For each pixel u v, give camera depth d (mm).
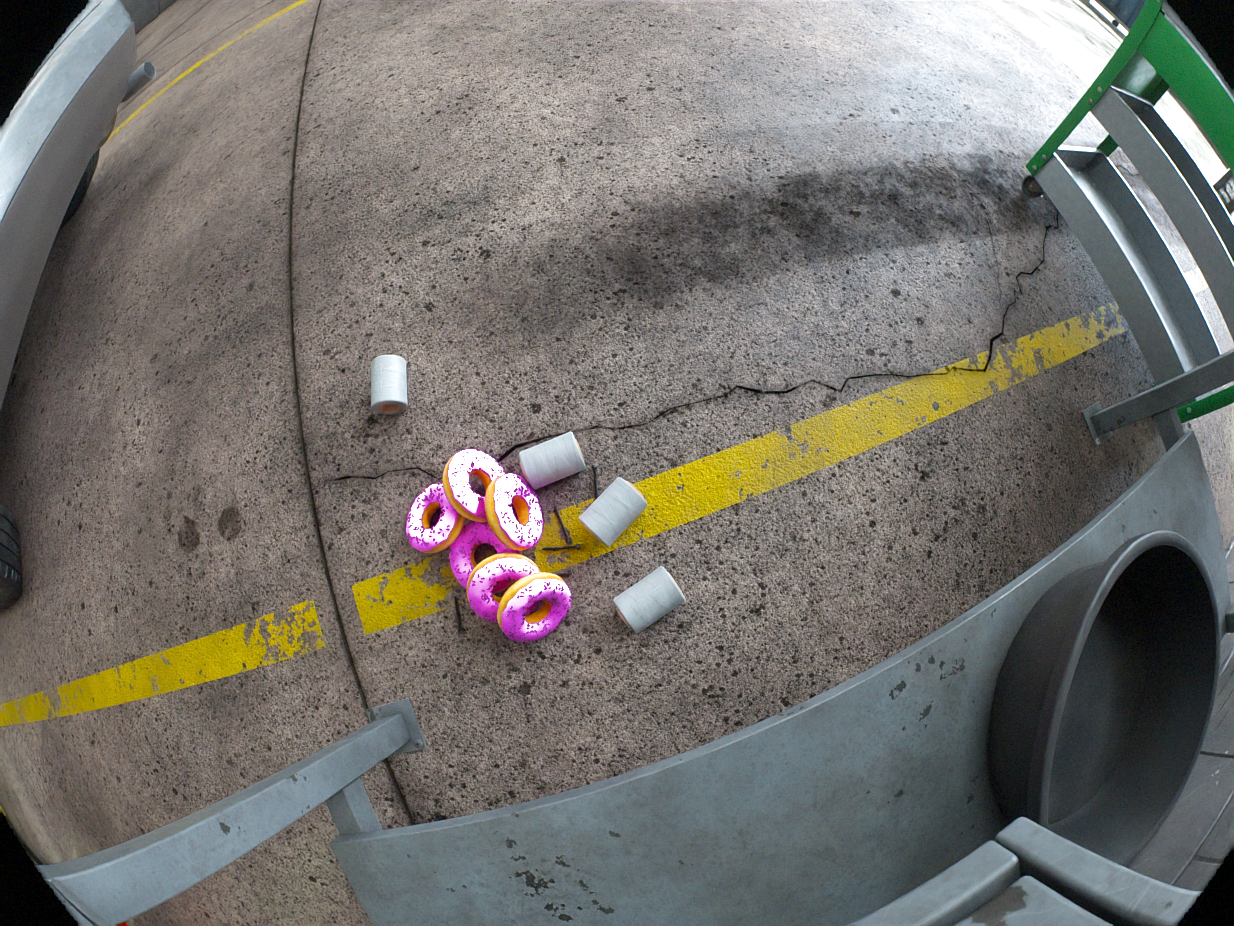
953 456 679
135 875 125
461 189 800
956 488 667
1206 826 156
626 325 727
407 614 633
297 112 900
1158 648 376
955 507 661
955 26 1030
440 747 591
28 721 522
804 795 389
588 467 679
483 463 632
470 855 376
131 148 978
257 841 258
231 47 1089
